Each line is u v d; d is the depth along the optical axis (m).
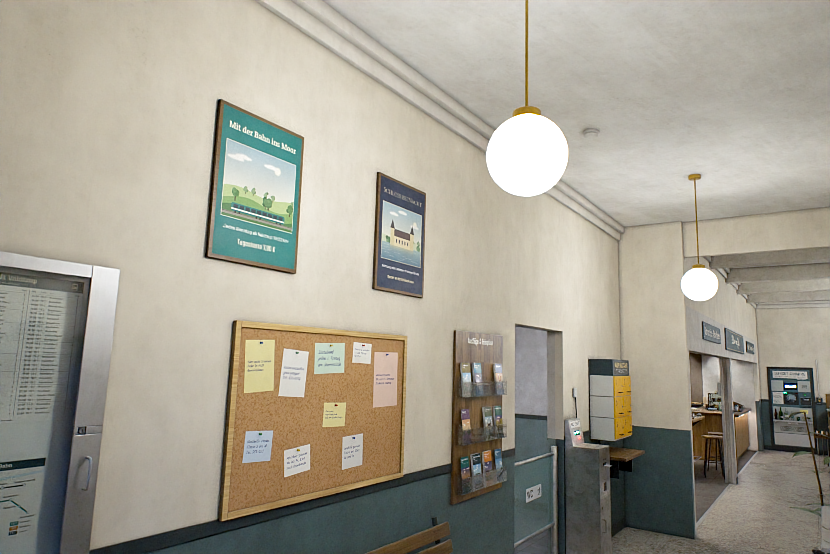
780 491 8.548
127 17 1.984
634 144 4.320
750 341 12.259
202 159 2.195
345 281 2.822
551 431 5.121
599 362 5.646
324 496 2.605
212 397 2.166
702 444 11.414
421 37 2.982
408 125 3.358
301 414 2.511
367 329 2.937
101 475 1.819
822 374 12.777
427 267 3.431
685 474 6.117
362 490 2.820
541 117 1.918
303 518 2.503
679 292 6.399
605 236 6.457
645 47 3.017
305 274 2.602
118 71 1.946
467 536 3.617
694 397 13.773
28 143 1.707
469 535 3.638
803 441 12.803
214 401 2.172
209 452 2.142
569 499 4.968
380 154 3.119
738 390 13.273
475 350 3.813
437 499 3.366
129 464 1.894
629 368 6.590
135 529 1.897
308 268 2.620
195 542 2.072
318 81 2.752
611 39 2.952
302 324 2.568
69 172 1.796
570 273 5.451
